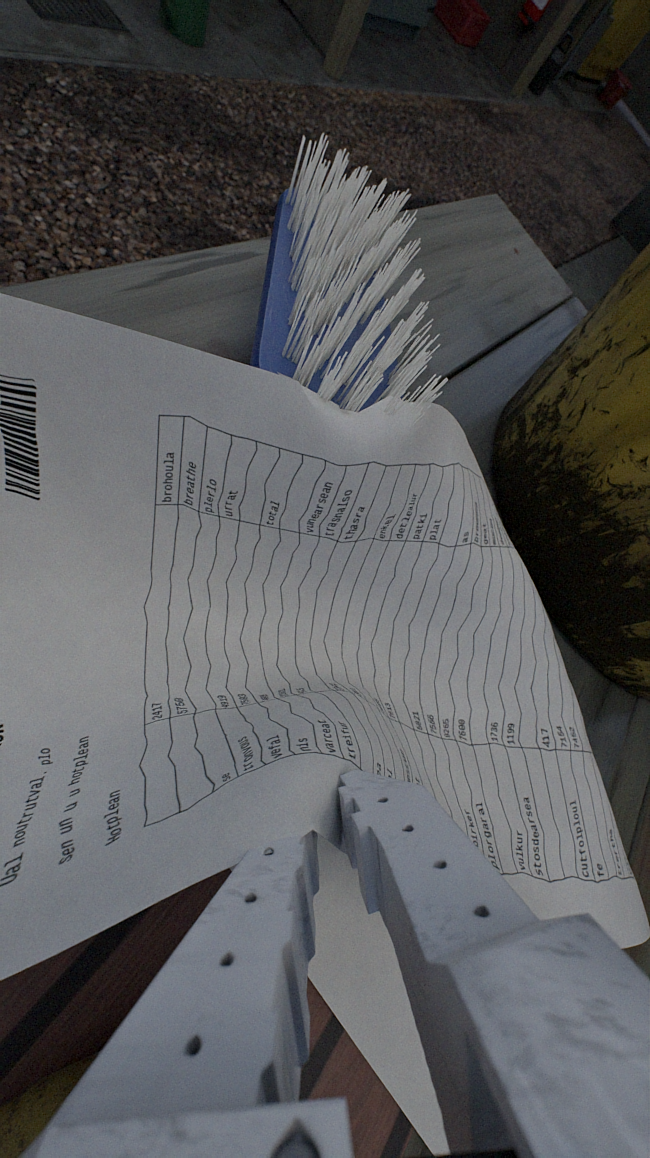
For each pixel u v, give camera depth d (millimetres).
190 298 228
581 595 245
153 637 161
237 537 158
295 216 181
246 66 1922
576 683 266
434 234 371
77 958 125
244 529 156
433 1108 153
